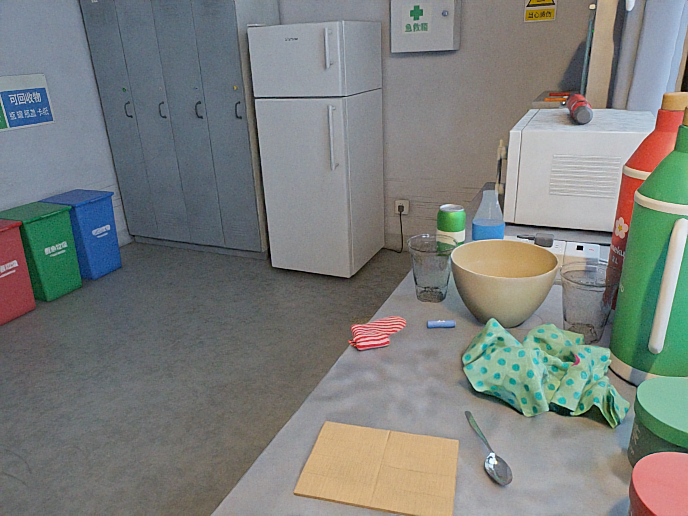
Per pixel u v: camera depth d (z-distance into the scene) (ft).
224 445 6.245
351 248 10.229
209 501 5.474
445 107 10.302
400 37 9.696
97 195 10.902
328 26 8.602
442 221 3.953
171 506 5.437
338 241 10.048
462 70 9.919
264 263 11.541
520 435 2.204
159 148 11.648
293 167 9.869
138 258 12.199
